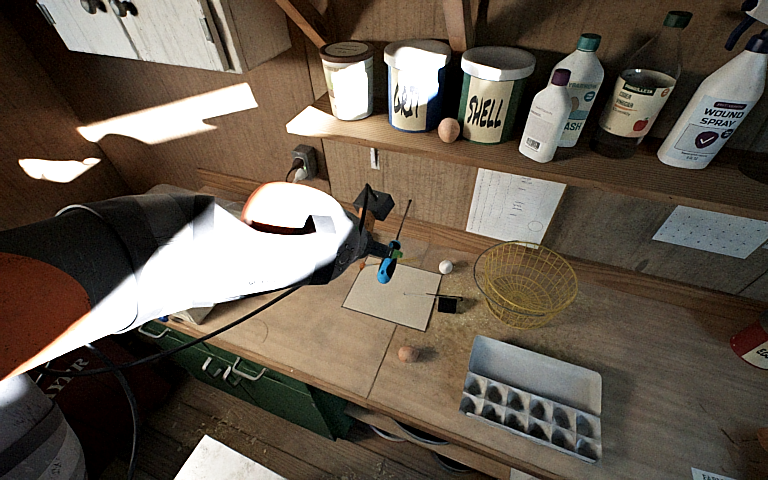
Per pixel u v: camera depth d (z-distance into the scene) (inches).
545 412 30.54
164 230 13.06
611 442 29.18
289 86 37.78
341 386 33.02
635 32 24.11
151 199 13.77
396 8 28.58
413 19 28.68
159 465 58.34
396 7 28.53
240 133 45.77
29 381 13.32
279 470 57.44
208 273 13.93
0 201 50.81
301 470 57.36
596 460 27.49
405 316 38.13
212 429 62.09
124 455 59.51
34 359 10.07
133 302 12.29
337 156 42.30
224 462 31.87
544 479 28.28
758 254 31.71
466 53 25.79
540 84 28.57
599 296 39.54
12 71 48.63
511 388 31.26
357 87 29.14
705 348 34.85
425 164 38.34
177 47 28.96
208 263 13.85
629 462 28.15
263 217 18.06
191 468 31.60
